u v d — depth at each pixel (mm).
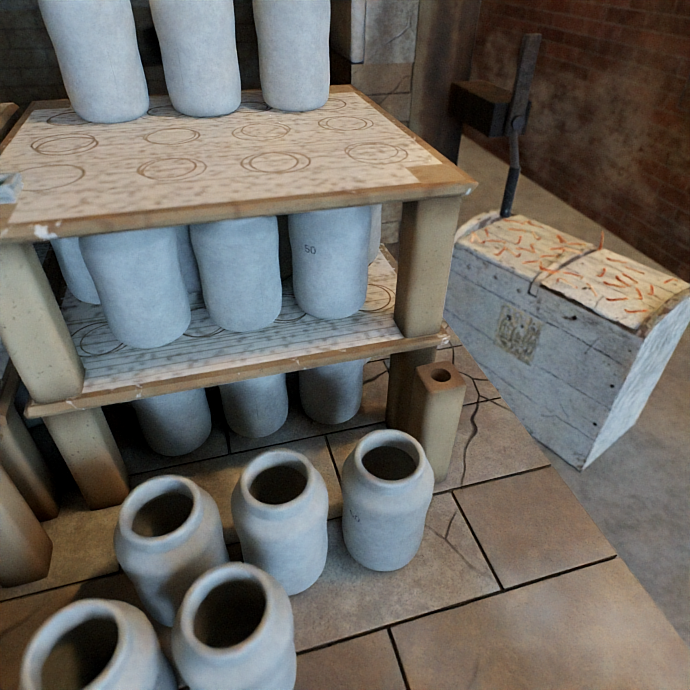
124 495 538
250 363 481
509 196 1133
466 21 1140
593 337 1153
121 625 324
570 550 510
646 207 2226
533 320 1270
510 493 562
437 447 527
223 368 475
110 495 530
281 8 507
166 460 592
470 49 1179
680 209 2068
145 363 479
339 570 491
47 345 406
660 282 1200
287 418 645
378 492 419
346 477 440
